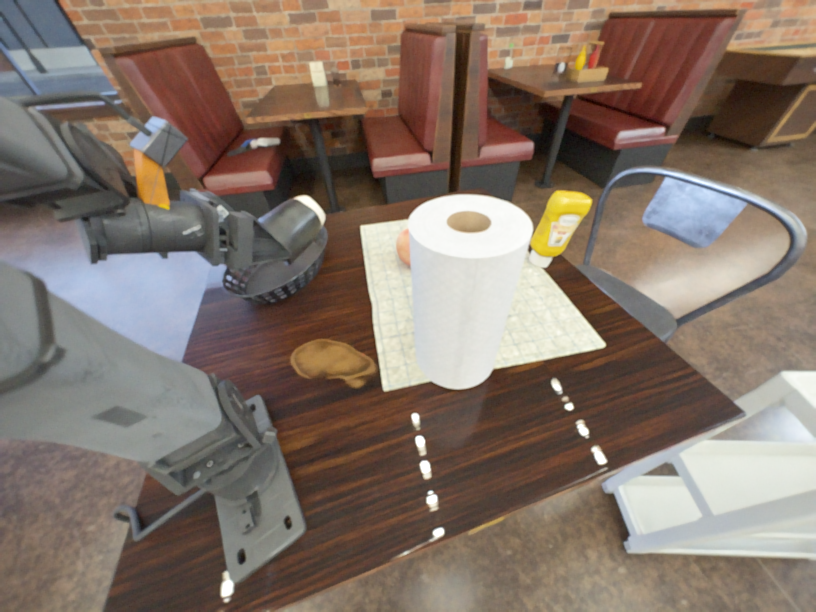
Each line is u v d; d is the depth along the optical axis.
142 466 0.244
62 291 1.815
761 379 1.216
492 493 0.326
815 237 1.908
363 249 0.680
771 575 0.804
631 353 0.449
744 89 2.992
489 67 2.742
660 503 0.887
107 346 0.151
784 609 0.759
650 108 2.307
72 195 0.246
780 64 2.452
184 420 0.216
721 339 1.367
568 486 0.328
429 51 1.719
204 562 0.294
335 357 0.465
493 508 0.316
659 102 2.246
